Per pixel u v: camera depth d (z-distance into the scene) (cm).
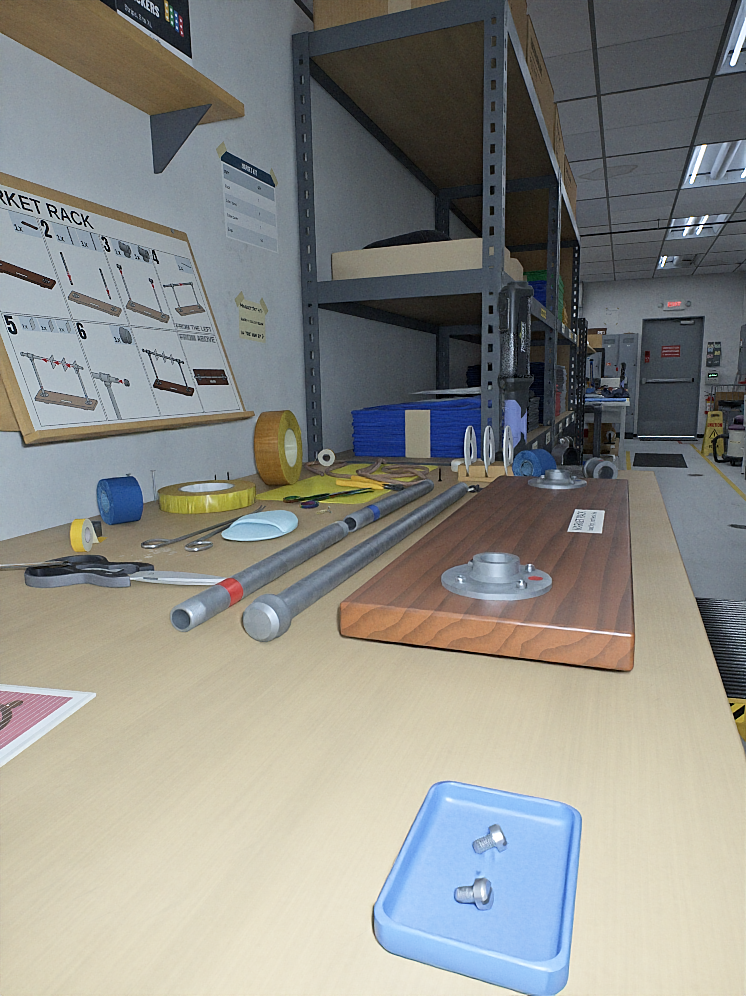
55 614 52.2
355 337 180.3
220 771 30.5
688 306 1120.6
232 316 123.5
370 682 39.2
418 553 54.4
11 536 80.5
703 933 21.1
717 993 19.0
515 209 279.5
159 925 21.8
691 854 24.6
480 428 148.7
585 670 40.2
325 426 164.5
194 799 28.5
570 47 337.4
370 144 184.5
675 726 33.6
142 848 25.5
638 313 1149.4
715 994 19.0
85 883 23.8
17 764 31.4
